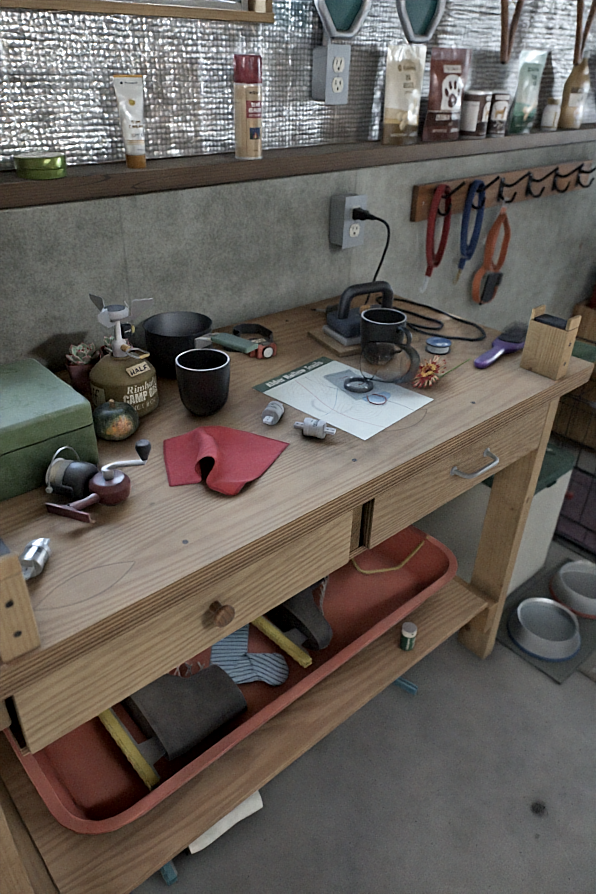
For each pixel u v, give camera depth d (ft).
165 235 4.093
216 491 2.943
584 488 8.049
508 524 5.050
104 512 2.789
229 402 3.683
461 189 5.765
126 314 3.332
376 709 5.319
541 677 5.638
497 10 5.769
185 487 2.963
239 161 4.279
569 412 8.912
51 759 4.009
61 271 3.747
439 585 4.947
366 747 5.026
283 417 3.550
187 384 3.362
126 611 2.334
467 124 5.780
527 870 4.298
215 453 2.971
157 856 3.593
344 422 3.515
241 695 4.209
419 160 5.408
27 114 3.638
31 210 3.501
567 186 6.628
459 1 5.421
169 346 3.812
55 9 3.468
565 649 5.761
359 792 4.720
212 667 4.364
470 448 3.777
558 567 6.841
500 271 6.873
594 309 8.196
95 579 2.439
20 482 2.842
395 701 5.390
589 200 7.513
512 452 4.195
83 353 3.650
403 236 5.608
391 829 4.501
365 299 5.277
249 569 2.847
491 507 5.124
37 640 2.146
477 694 5.471
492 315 7.136
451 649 5.877
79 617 2.276
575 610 6.263
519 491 4.865
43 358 3.893
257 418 3.533
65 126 3.793
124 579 2.443
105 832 3.345
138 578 2.450
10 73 3.503
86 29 3.656
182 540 2.645
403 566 5.589
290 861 4.306
